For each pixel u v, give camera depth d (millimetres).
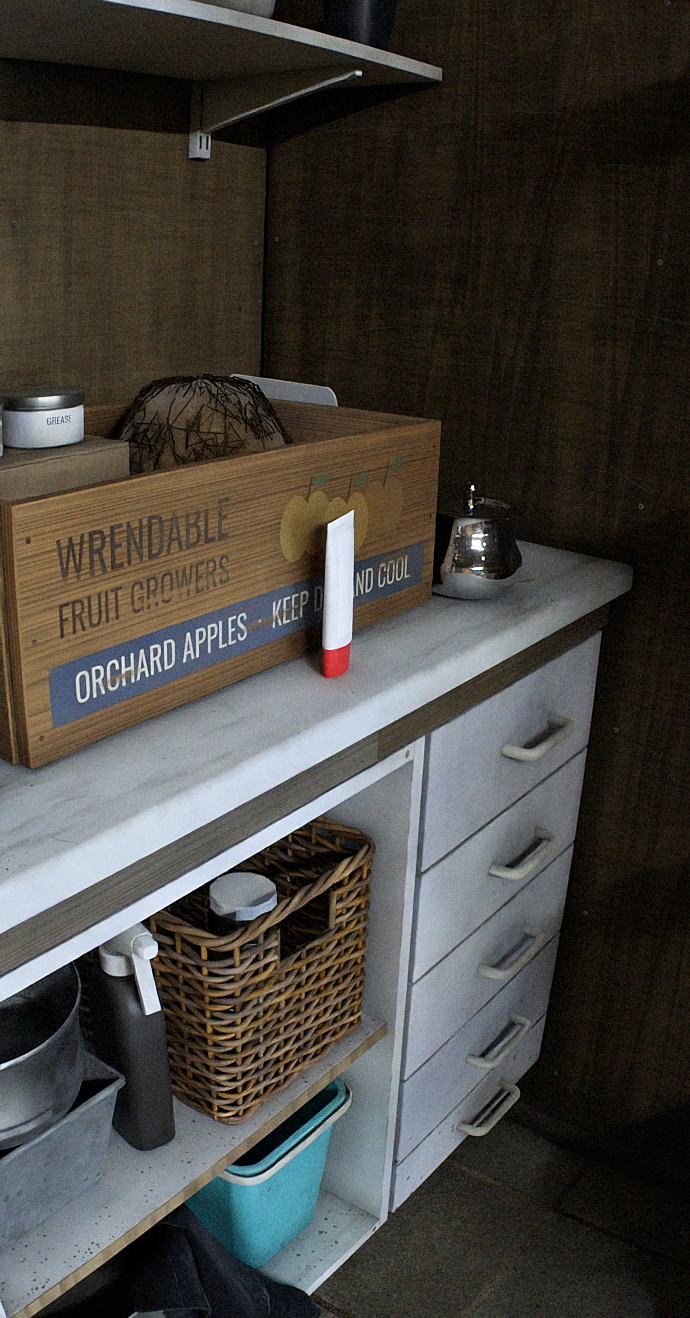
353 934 1069
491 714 1134
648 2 1061
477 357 1347
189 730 816
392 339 1413
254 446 1015
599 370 1254
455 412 1390
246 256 1467
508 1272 1377
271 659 926
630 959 1459
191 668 845
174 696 837
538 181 1222
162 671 818
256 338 1531
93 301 1271
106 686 773
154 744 790
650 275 1178
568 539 1345
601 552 1323
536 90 1182
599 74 1129
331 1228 1245
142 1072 902
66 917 687
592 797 1428
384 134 1324
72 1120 811
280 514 887
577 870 1473
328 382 1495
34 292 1194
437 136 1281
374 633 1032
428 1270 1382
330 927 1028
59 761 757
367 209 1375
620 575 1271
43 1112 773
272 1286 1125
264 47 1051
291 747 807
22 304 1186
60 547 706
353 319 1440
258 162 1430
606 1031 1517
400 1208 1497
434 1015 1217
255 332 1526
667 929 1410
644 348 1211
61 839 657
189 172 1333
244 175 1416
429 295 1360
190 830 733
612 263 1201
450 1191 1532
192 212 1360
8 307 1171
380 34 1119
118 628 770
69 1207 865
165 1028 911
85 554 726
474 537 1106
